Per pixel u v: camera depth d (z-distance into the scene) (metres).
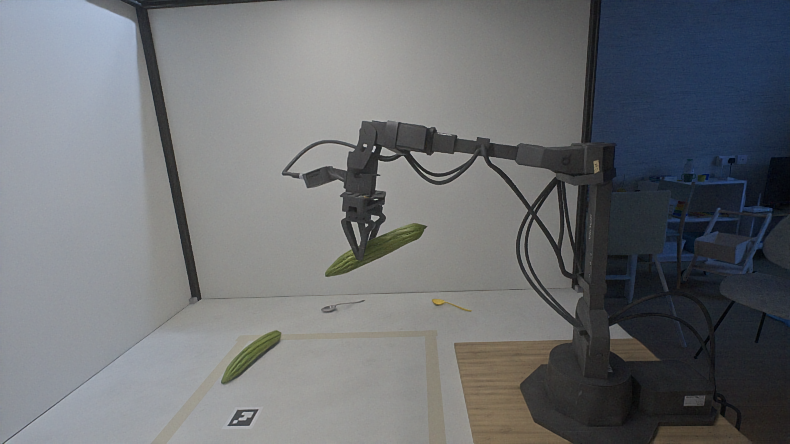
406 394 0.711
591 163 0.506
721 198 3.494
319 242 1.148
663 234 2.085
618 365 0.611
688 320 2.399
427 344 0.879
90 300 0.820
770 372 1.866
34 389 0.694
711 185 3.537
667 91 3.390
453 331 0.932
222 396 0.731
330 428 0.636
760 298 1.696
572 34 0.985
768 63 3.294
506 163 1.071
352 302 1.113
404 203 1.110
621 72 3.372
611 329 0.905
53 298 0.737
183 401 0.722
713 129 3.447
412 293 1.171
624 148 3.528
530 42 0.994
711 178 3.476
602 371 0.577
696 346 2.115
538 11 0.975
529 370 0.739
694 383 0.600
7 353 0.651
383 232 1.134
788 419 1.569
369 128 0.589
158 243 1.044
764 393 1.725
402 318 1.012
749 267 2.785
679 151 3.509
